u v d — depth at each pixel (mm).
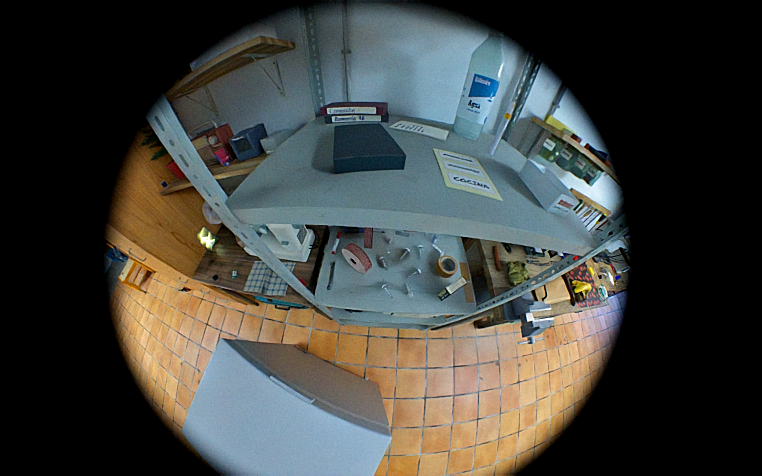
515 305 498
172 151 90
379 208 173
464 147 299
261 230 603
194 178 126
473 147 308
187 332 1152
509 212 179
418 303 635
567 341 1032
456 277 693
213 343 1141
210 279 720
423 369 1116
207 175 152
